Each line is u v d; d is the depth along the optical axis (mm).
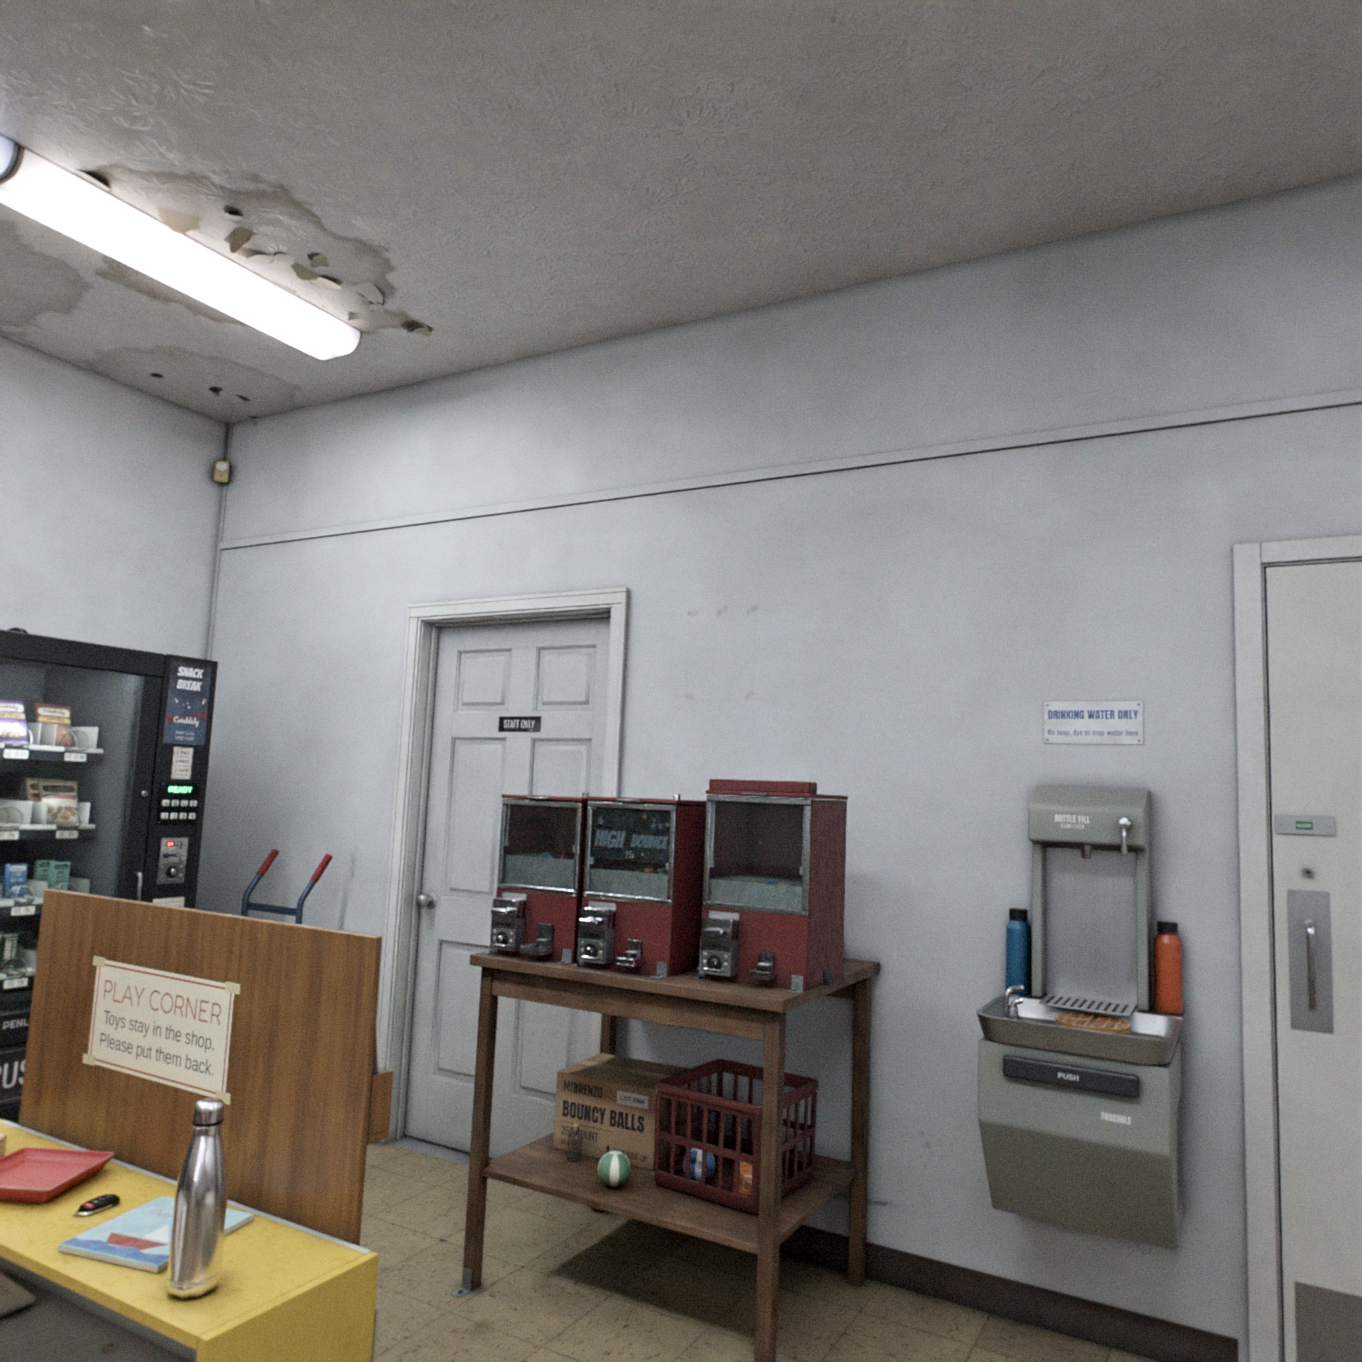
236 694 4587
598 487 3721
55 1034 2050
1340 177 2652
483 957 2818
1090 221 2896
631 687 3547
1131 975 2645
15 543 3996
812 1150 2799
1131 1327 2573
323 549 4415
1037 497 2938
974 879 2898
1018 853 2847
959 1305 2776
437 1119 3849
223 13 2240
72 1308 1883
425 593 4086
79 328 3867
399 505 4218
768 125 2539
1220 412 2717
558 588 3757
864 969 2874
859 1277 2860
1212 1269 2506
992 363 3050
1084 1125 2318
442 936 3942
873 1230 2920
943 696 3004
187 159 2777
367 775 4124
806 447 3323
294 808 4312
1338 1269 2376
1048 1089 2364
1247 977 2531
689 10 2178
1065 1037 2341
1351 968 2432
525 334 3764
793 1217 2543
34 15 2269
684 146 2635
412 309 3602
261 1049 1755
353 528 4323
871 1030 2992
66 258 3342
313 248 3216
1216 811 2620
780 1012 2375
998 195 2791
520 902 2840
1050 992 2737
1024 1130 2382
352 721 4203
